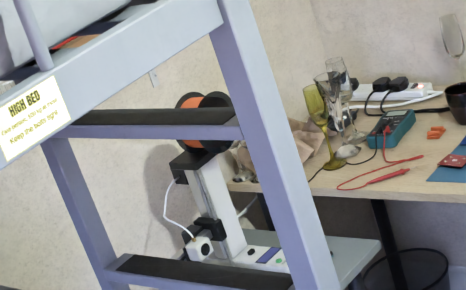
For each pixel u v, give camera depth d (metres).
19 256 2.176
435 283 2.769
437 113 2.603
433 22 2.717
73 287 2.292
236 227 2.328
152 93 2.474
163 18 1.113
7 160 0.957
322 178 2.463
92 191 2.333
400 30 2.798
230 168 2.693
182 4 1.135
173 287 1.522
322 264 1.324
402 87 2.732
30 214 2.198
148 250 2.470
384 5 2.790
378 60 2.898
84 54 1.029
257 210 2.779
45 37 1.056
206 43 2.616
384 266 3.248
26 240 2.190
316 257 1.313
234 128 1.269
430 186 2.245
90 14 1.102
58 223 2.258
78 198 1.585
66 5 1.075
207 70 2.621
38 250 2.215
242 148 2.636
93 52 1.038
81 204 1.590
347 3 2.865
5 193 2.147
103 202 2.359
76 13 1.086
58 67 1.004
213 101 2.219
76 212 1.591
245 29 1.201
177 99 2.539
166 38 1.117
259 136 1.248
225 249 2.287
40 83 0.986
